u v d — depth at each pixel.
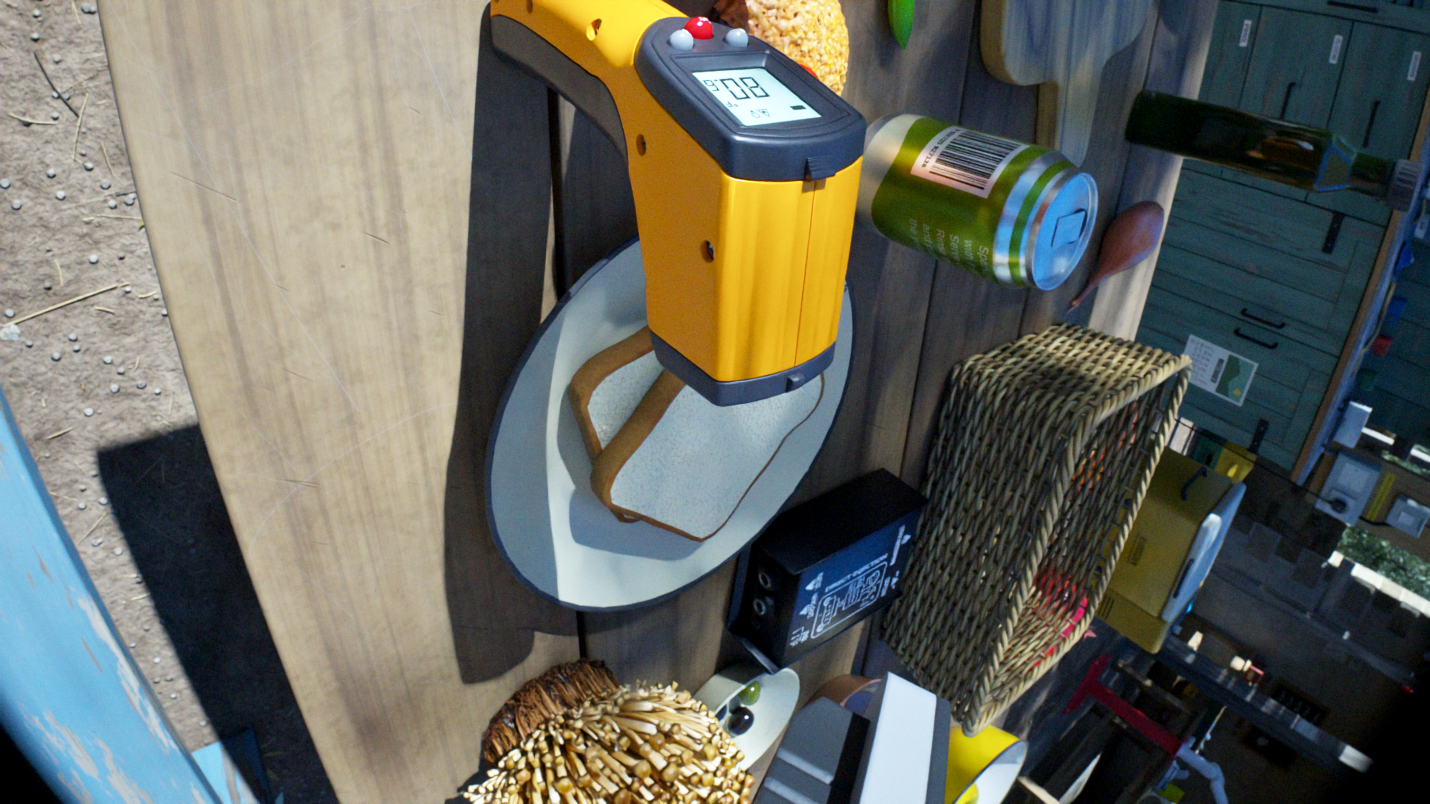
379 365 0.269
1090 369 0.528
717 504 0.371
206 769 1.038
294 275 0.240
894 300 0.462
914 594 0.577
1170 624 2.497
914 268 0.464
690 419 0.332
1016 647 0.632
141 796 0.566
